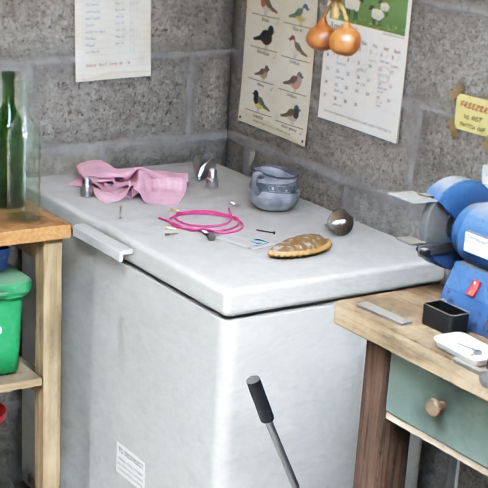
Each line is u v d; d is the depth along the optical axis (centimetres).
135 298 305.1
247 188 346.9
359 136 331.1
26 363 331.7
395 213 324.3
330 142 340.9
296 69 347.4
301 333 285.8
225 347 278.2
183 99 368.2
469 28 294.5
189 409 292.7
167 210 324.9
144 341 304.6
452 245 258.1
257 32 359.1
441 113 305.7
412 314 255.5
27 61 341.6
